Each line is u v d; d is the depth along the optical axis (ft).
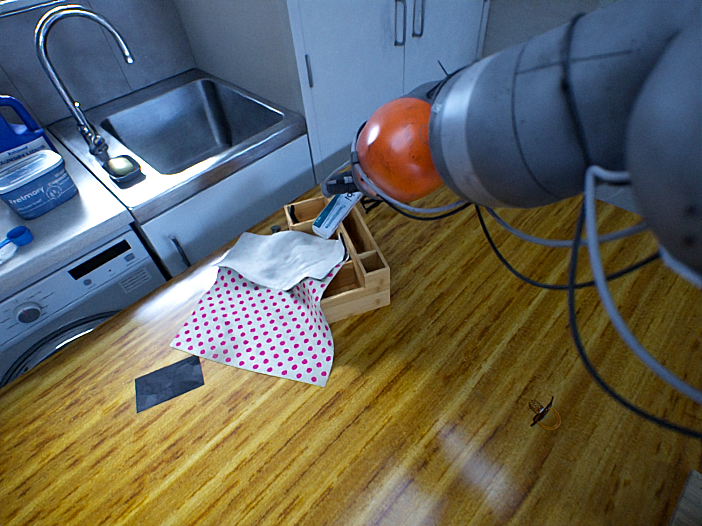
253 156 3.679
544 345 2.559
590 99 0.844
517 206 1.102
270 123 4.252
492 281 2.943
